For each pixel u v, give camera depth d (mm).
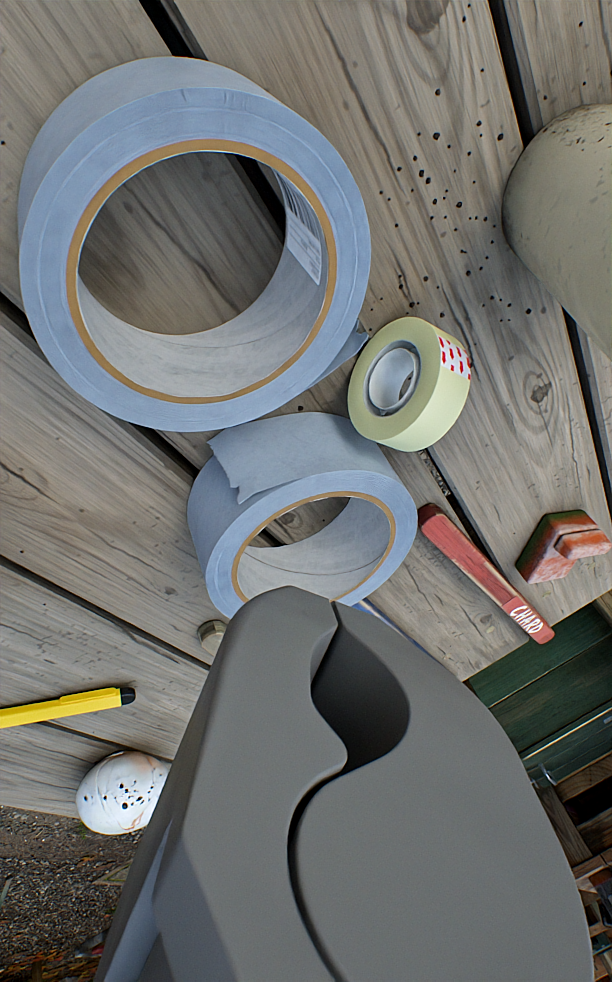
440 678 141
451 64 215
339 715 147
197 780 83
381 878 80
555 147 230
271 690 109
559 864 95
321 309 211
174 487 303
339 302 212
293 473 265
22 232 166
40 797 465
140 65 177
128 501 299
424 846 88
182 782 96
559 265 226
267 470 267
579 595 547
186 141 163
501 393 337
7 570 306
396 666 137
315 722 105
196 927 69
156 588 349
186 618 376
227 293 245
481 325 300
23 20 169
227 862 74
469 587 469
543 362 332
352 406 283
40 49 174
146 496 301
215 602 301
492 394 335
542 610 542
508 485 397
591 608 1710
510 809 103
